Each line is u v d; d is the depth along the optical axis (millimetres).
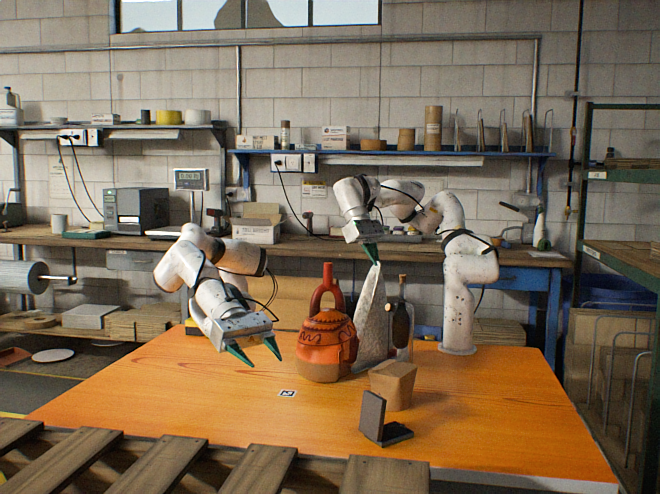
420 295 3911
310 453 1141
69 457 932
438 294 3887
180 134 3826
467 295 1754
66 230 3781
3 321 4058
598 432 2609
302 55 3834
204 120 3778
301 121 3896
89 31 4086
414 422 1289
